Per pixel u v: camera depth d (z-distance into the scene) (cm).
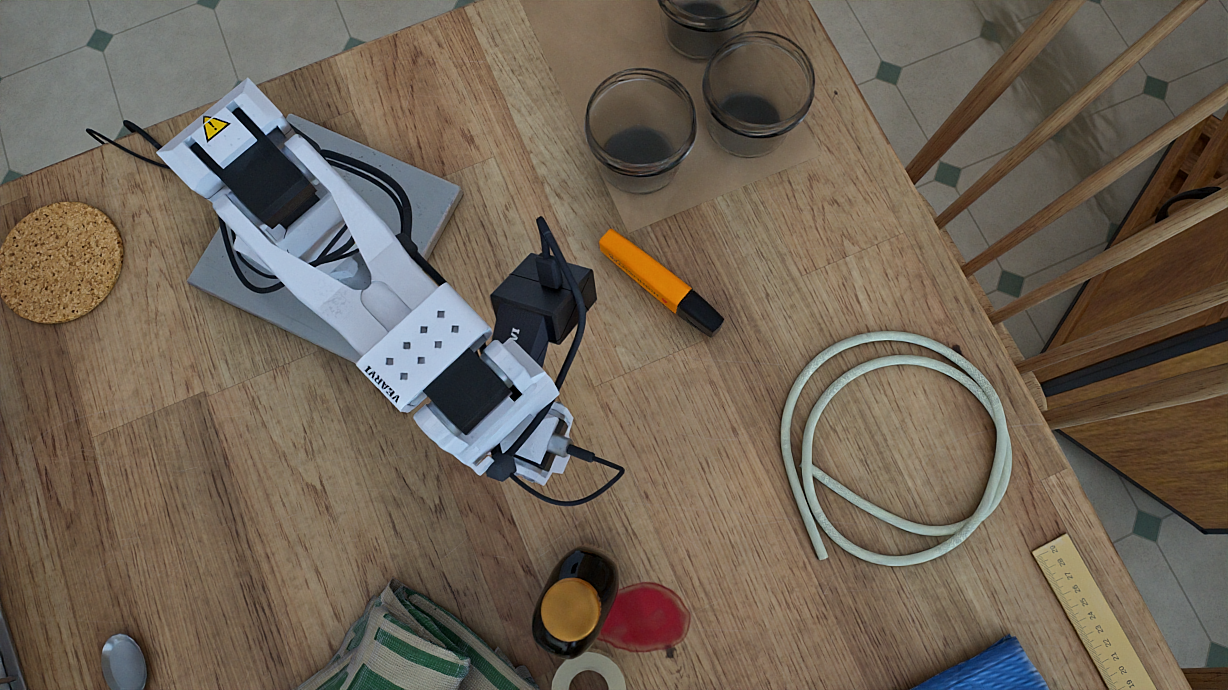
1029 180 142.3
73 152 145.5
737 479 56.4
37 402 58.2
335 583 55.0
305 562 55.3
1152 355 92.3
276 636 54.2
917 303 59.3
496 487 56.4
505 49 64.8
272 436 57.4
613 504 56.1
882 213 61.1
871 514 55.7
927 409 57.4
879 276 59.9
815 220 61.0
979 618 54.0
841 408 57.5
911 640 53.7
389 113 63.5
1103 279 124.4
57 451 57.3
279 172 35.2
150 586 55.0
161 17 152.1
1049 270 138.2
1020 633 53.7
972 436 56.9
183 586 55.0
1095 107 145.6
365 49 64.9
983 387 56.8
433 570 55.1
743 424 57.3
